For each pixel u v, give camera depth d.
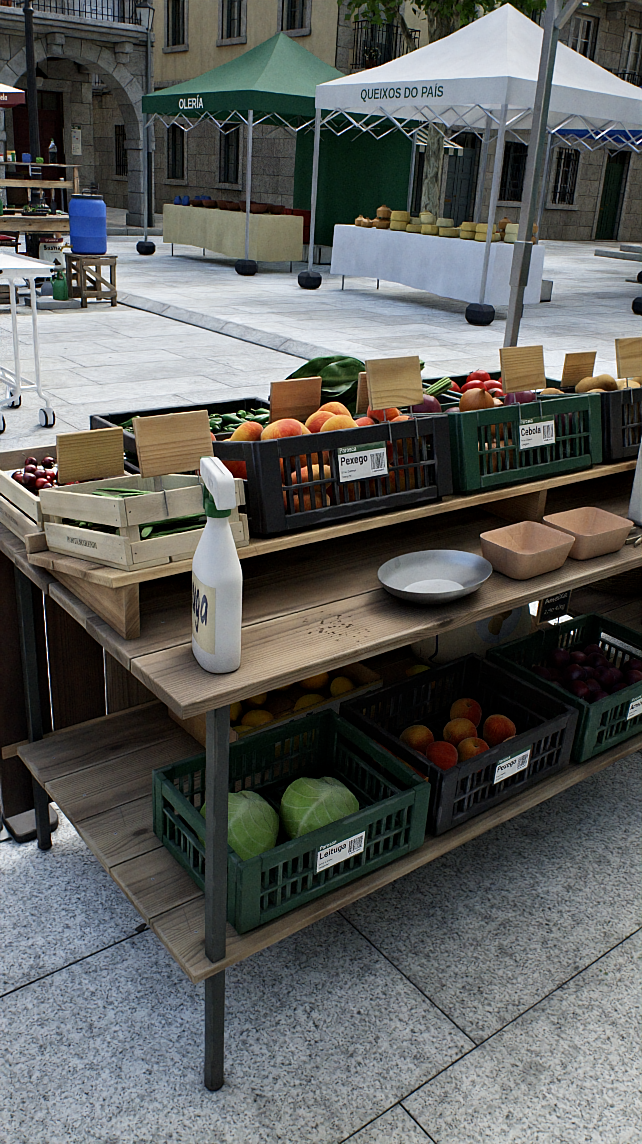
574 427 1.801
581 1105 1.551
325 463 1.545
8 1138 1.440
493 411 1.648
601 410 1.873
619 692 1.964
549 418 1.744
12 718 1.924
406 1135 1.486
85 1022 1.651
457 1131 1.497
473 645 2.291
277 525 1.392
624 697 1.973
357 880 1.606
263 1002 1.716
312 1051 1.624
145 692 2.117
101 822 1.708
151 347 7.797
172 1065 1.581
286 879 1.491
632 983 1.803
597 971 1.827
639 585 2.806
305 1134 1.478
